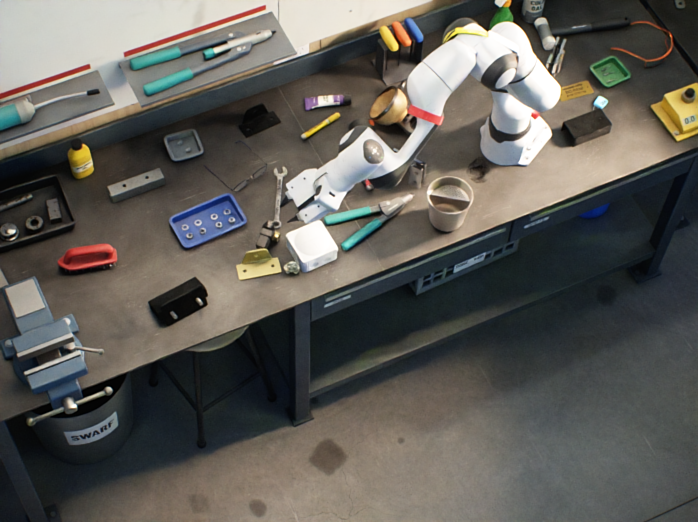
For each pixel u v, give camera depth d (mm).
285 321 4731
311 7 4050
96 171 4142
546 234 4938
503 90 3932
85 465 4642
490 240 4260
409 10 4335
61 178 4126
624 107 4314
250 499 4595
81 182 4120
